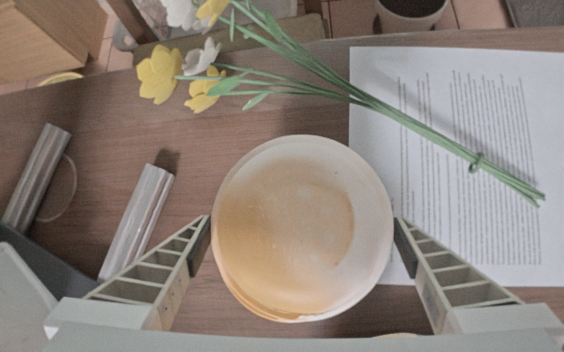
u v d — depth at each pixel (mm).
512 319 80
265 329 257
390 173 273
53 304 257
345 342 67
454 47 293
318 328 251
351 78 301
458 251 248
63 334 67
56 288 266
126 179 312
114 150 323
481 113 273
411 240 125
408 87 290
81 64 1252
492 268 240
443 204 260
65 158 332
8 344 205
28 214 311
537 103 267
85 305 88
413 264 115
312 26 669
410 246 123
